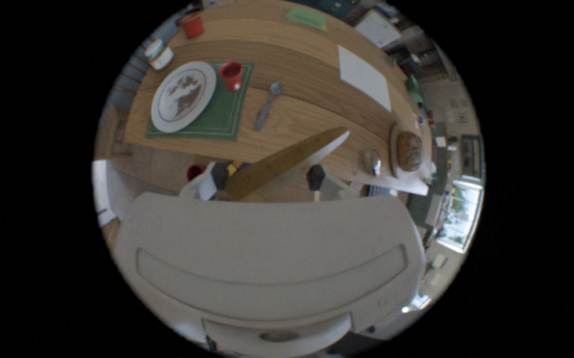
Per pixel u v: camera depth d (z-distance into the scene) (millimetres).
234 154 252
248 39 207
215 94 216
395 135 370
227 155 248
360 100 326
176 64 157
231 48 202
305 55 260
